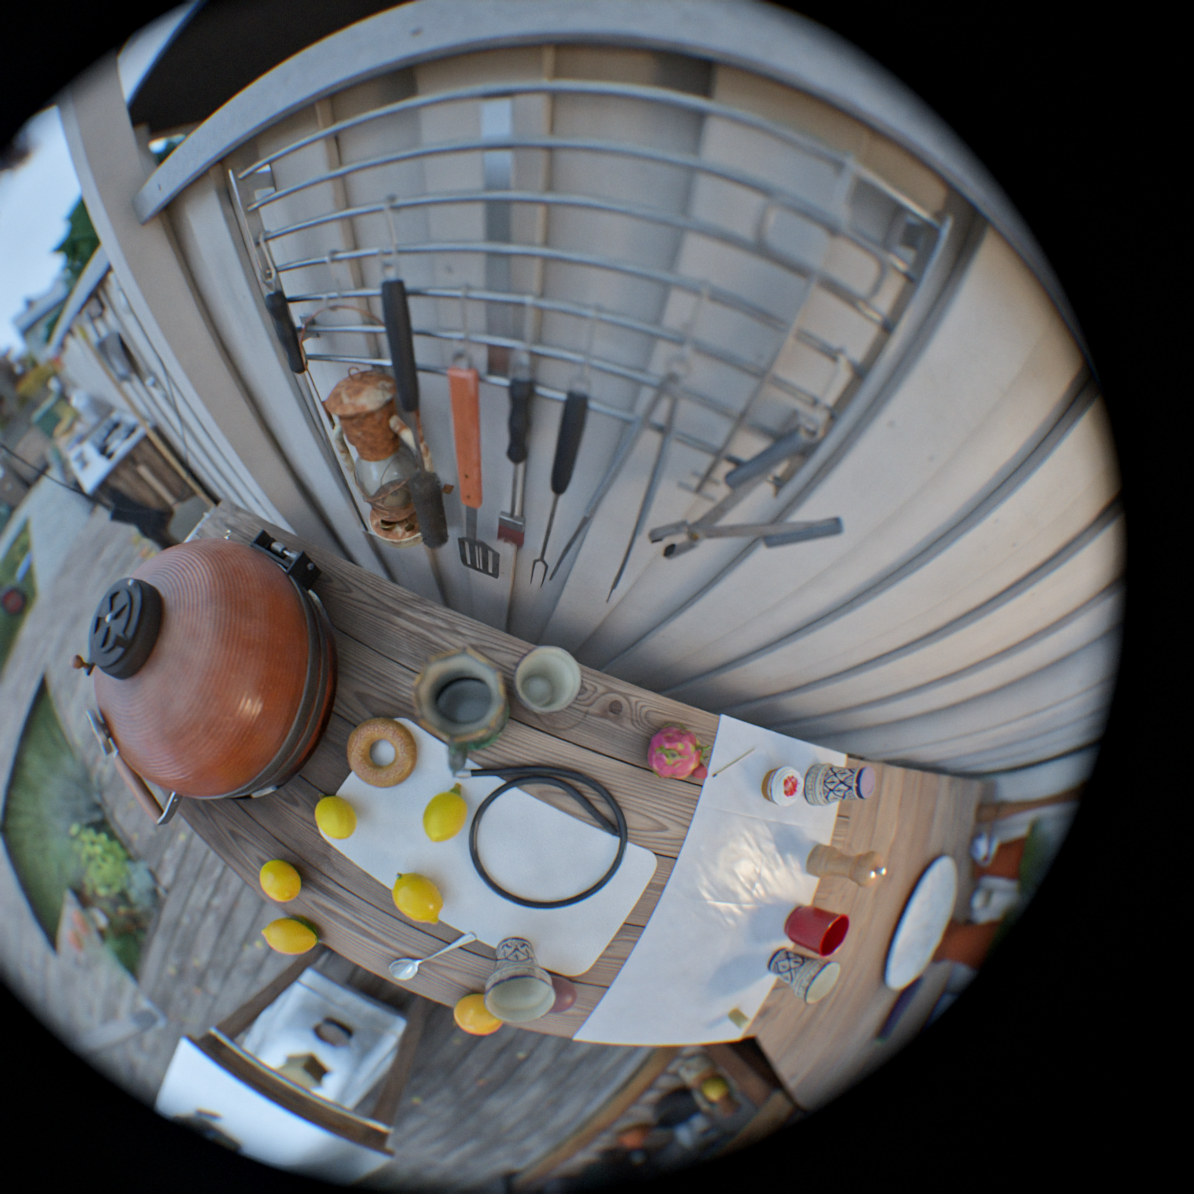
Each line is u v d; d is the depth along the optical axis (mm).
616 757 421
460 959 268
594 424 379
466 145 123
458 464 413
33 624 1371
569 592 704
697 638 618
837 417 162
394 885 301
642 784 397
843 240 88
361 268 301
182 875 777
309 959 590
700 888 297
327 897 310
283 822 365
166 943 517
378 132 146
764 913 245
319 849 349
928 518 186
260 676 334
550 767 411
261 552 475
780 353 152
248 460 693
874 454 188
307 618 449
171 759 251
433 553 901
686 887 302
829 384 149
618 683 477
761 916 243
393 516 563
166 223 233
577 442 309
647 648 757
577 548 603
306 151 153
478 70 77
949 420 104
